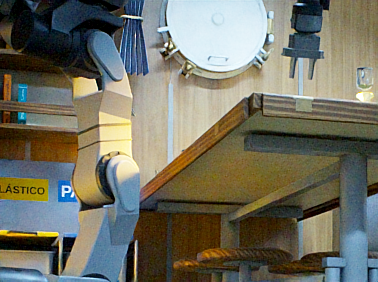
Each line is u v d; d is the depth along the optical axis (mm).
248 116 2168
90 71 2481
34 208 3689
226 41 3903
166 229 3854
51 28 2356
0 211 3650
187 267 3046
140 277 3810
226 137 2442
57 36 2374
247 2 3941
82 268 2421
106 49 2451
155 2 3899
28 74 3720
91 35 2431
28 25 2339
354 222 2411
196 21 3870
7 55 3517
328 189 3288
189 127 3909
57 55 2402
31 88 3720
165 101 3886
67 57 2419
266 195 3133
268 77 4025
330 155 2453
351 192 2418
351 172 2421
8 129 3504
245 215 3404
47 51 2379
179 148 3891
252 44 3936
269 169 2903
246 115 2116
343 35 4141
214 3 3898
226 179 3090
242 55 3920
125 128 2531
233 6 3922
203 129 3926
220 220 3924
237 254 2675
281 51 4050
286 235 4006
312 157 2707
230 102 3969
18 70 3709
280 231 3999
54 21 2362
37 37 2339
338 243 3989
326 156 2467
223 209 3603
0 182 3656
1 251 3300
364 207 2425
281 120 2248
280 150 2390
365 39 4172
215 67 3878
